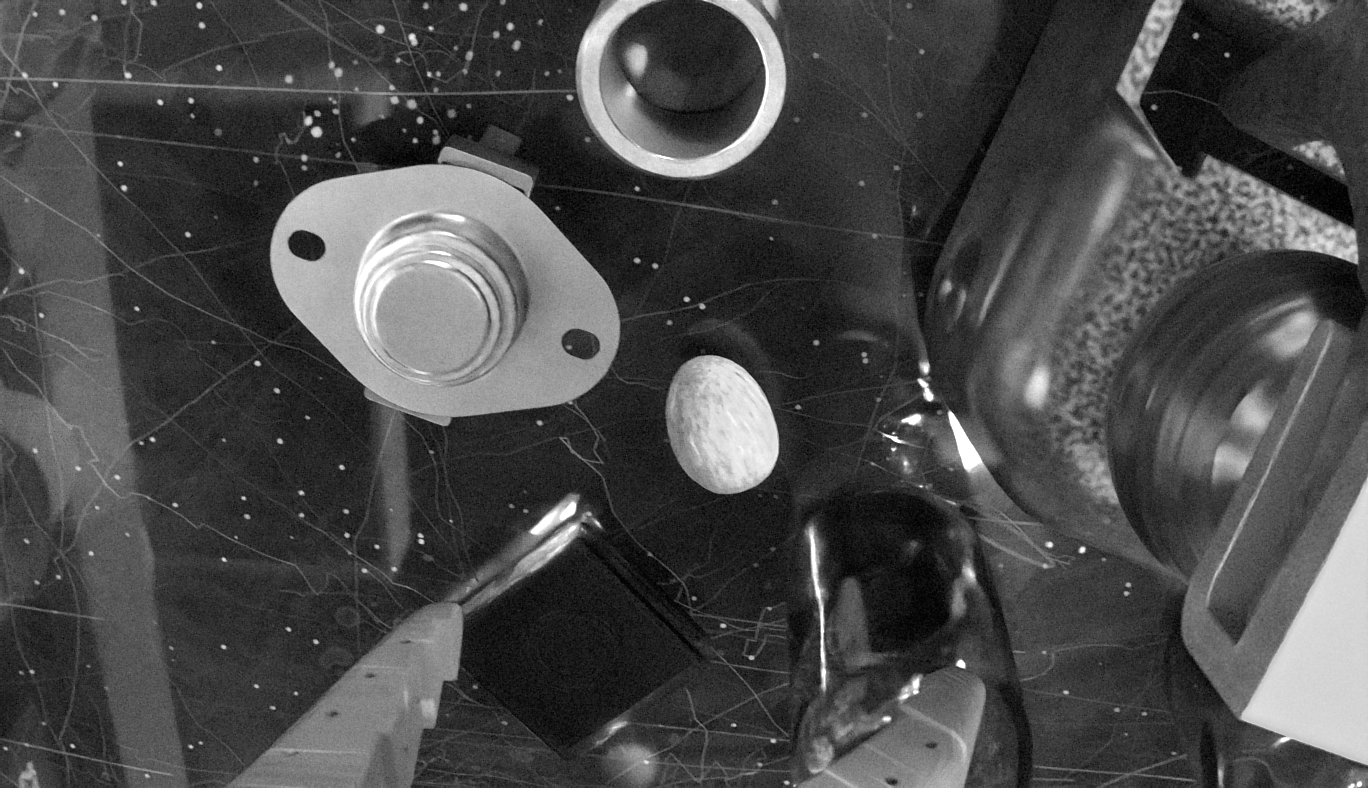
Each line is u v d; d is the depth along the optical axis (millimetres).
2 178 270
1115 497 221
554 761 320
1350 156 171
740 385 268
